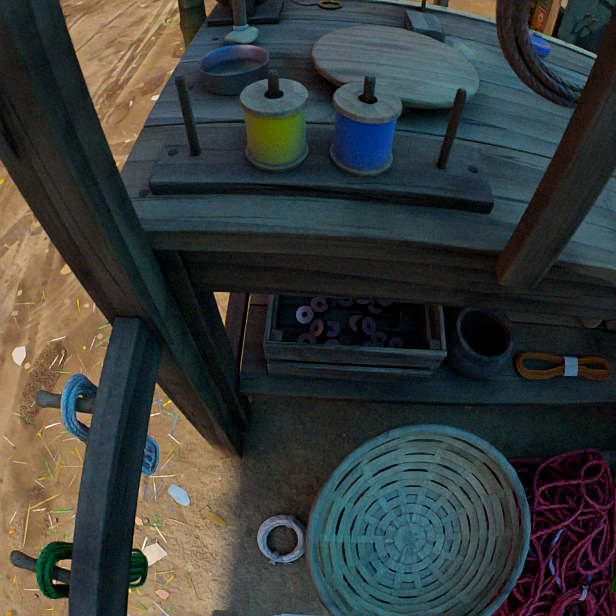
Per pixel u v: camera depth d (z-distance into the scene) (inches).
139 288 14.75
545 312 19.30
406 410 43.94
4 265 54.21
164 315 17.67
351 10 24.34
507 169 16.36
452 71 17.49
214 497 40.39
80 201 10.38
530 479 35.41
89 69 80.30
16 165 9.00
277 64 20.18
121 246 12.92
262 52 18.70
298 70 19.81
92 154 10.18
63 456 42.02
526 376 33.39
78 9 108.47
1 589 34.26
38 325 49.45
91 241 12.00
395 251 15.15
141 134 17.71
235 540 38.44
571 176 8.79
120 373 15.07
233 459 42.12
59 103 8.04
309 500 40.15
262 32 22.41
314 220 14.95
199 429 31.95
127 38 87.02
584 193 9.17
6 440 42.61
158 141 17.36
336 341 34.72
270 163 14.88
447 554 24.44
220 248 15.82
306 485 40.83
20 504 39.25
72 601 11.25
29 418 43.84
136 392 15.90
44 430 43.31
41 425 43.57
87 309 50.25
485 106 18.61
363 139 13.45
